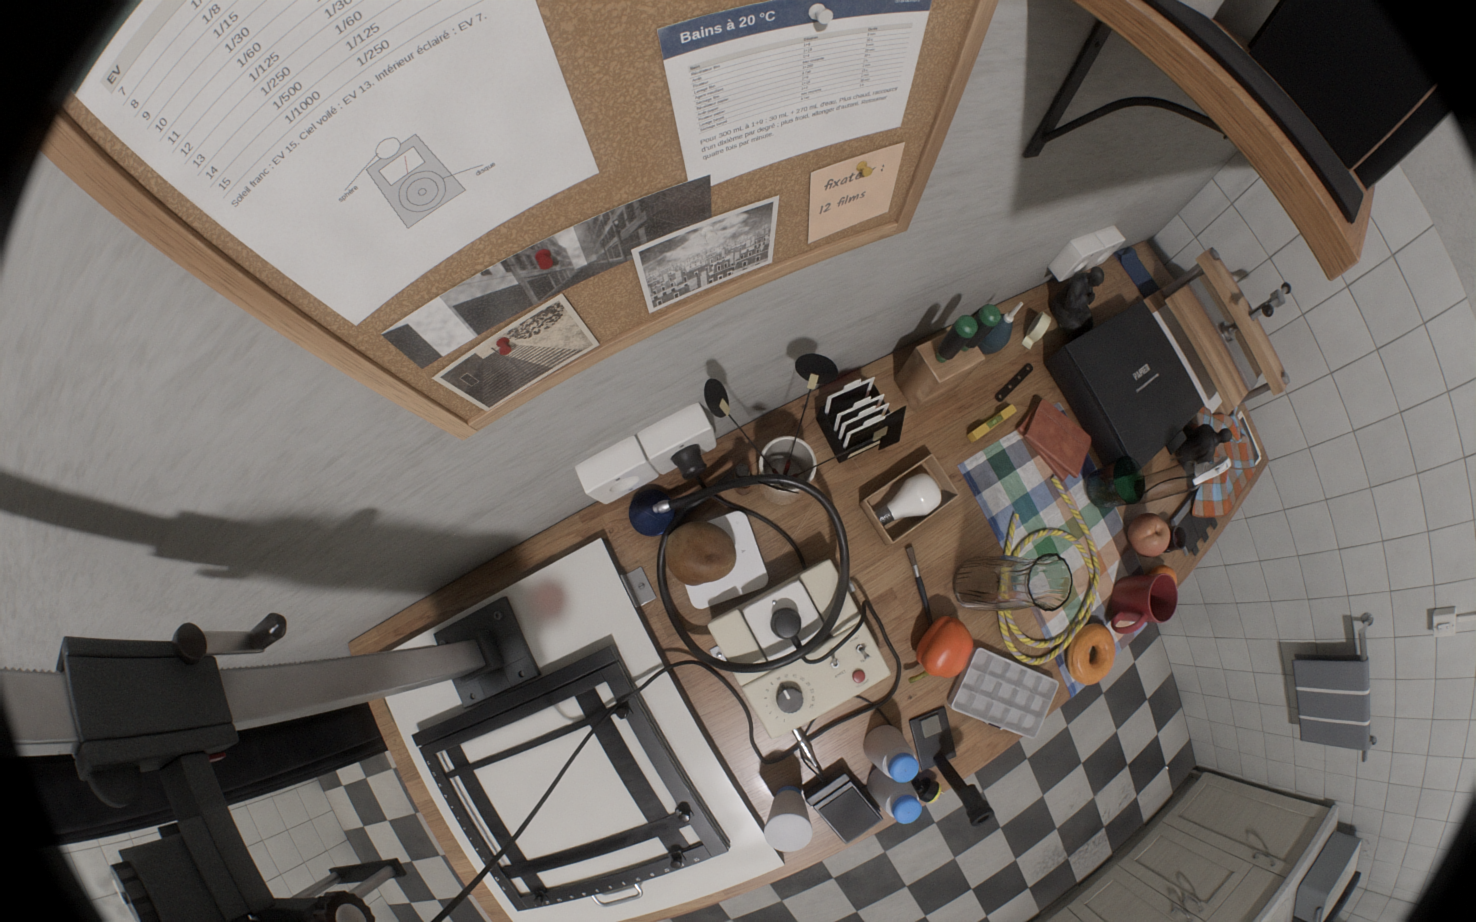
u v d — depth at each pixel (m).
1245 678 0.962
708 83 0.166
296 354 0.171
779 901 1.212
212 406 0.145
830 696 0.558
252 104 0.058
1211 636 1.117
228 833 0.101
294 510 0.270
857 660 0.568
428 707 0.579
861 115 0.221
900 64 0.189
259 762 0.370
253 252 0.103
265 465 0.211
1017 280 0.696
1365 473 0.450
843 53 0.173
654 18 0.124
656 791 0.552
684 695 0.617
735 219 0.268
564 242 0.218
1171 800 1.222
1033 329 0.715
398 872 0.205
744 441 0.703
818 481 0.691
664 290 0.303
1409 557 0.321
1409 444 0.304
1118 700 1.351
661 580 0.645
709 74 0.161
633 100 0.159
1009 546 0.658
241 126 0.061
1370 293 0.319
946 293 0.605
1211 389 0.710
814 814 0.583
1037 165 0.364
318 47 0.061
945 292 0.600
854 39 0.165
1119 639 0.632
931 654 0.572
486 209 0.172
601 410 0.443
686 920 1.186
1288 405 0.650
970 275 0.580
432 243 0.169
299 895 0.146
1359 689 0.431
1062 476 0.682
